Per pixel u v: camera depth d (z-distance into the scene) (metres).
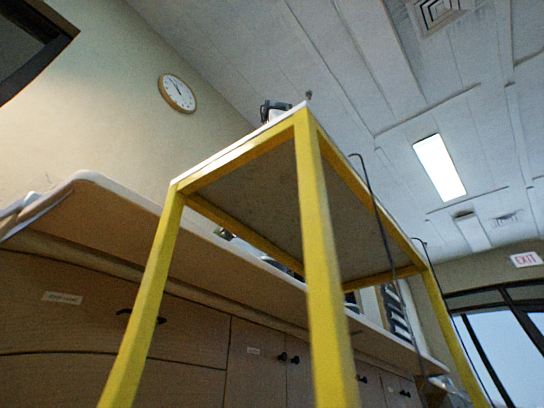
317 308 0.315
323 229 0.367
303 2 2.377
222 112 2.846
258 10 2.408
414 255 0.924
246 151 0.573
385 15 2.378
